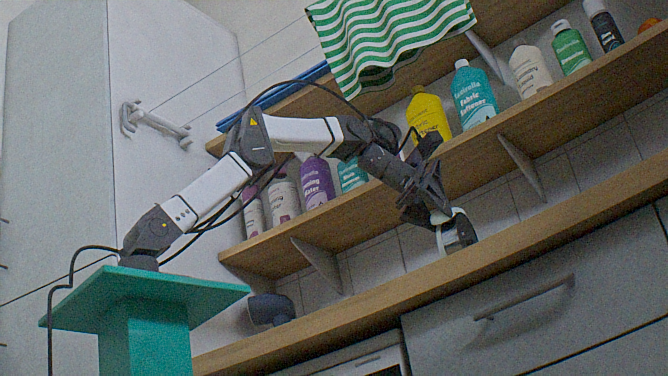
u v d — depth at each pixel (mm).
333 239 1943
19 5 2639
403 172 1565
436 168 1578
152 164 2001
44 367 1717
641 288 954
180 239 1926
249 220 2084
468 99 1788
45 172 2046
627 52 1465
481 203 1793
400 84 2037
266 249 1952
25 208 2038
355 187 1903
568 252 1054
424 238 1858
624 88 1561
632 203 1005
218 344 1820
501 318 1080
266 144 1458
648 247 972
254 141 1452
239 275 2016
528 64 1722
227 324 1881
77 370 1642
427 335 1151
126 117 1974
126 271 1096
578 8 1830
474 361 1077
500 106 1875
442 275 1139
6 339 1854
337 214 1842
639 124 1594
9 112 2301
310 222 1860
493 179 1792
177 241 1914
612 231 1020
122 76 2100
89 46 2159
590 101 1583
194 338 1774
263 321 1882
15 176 2135
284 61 2464
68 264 1821
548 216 1062
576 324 996
